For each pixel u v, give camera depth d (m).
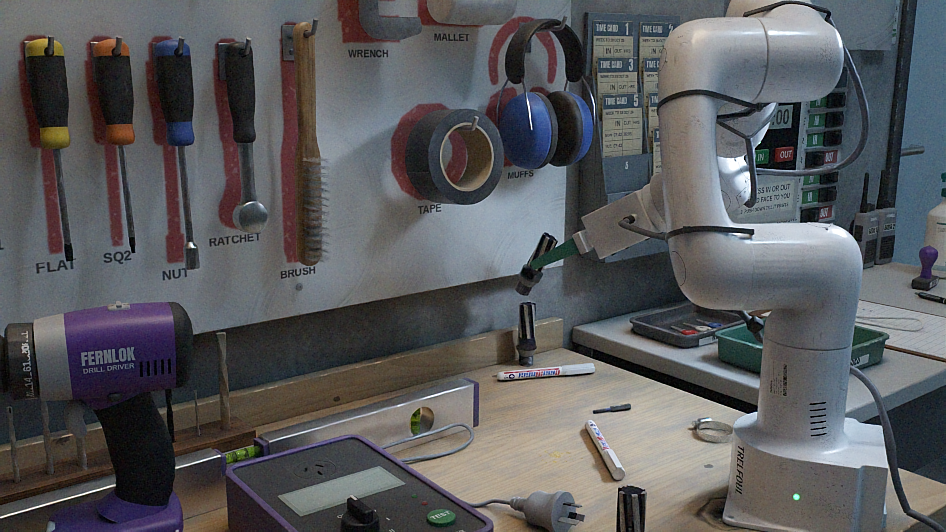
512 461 1.033
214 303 1.043
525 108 1.192
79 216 0.936
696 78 0.857
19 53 0.876
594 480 0.989
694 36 0.870
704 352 1.344
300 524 0.776
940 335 1.421
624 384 1.271
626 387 1.260
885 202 1.885
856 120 1.875
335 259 1.131
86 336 0.681
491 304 1.351
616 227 1.175
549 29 1.212
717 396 1.435
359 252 1.151
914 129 2.228
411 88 1.156
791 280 0.842
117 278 0.971
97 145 0.935
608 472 1.008
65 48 0.900
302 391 1.150
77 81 0.912
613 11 1.399
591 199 1.400
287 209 1.079
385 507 0.806
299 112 1.031
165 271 1.002
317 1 1.056
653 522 0.903
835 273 0.847
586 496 0.954
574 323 1.467
